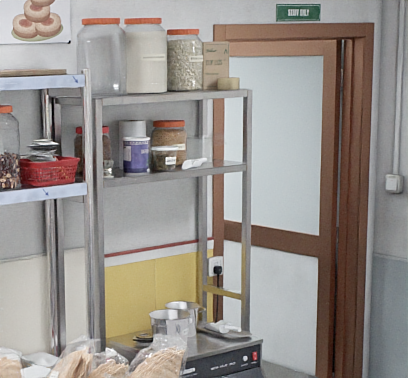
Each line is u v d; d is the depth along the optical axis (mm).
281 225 5792
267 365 6007
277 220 5811
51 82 3803
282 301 5858
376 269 5489
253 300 6047
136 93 4146
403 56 5176
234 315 6196
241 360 4392
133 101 4032
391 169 5328
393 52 5221
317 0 4973
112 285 4517
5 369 2392
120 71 4186
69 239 4356
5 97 4074
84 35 4241
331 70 5335
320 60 5407
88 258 4033
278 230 5794
